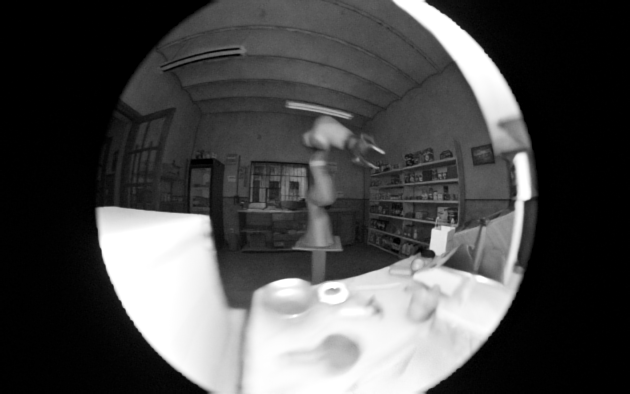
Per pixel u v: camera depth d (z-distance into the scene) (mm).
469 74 60
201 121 2488
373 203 3169
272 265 2067
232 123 2781
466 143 1120
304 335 202
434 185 1782
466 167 1183
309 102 2761
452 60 748
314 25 887
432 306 195
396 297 304
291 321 217
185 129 1969
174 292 93
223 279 1400
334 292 373
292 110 3156
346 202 3690
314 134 578
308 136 843
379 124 3073
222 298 1035
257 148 3003
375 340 171
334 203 3583
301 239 1035
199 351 73
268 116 3063
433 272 295
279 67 1718
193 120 2184
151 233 81
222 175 2618
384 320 225
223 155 2745
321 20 809
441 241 508
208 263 221
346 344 163
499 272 105
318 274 944
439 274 272
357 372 59
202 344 91
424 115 1774
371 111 3059
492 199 794
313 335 203
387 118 2760
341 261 2311
